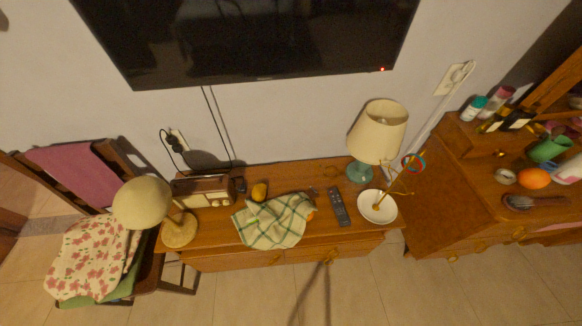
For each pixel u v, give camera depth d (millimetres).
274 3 426
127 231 834
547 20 603
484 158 812
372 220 807
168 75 526
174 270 1308
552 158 800
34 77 604
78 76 613
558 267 1237
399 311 1137
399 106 698
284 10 437
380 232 951
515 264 1255
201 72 528
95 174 833
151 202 575
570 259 1261
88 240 844
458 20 582
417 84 741
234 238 798
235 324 1130
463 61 684
